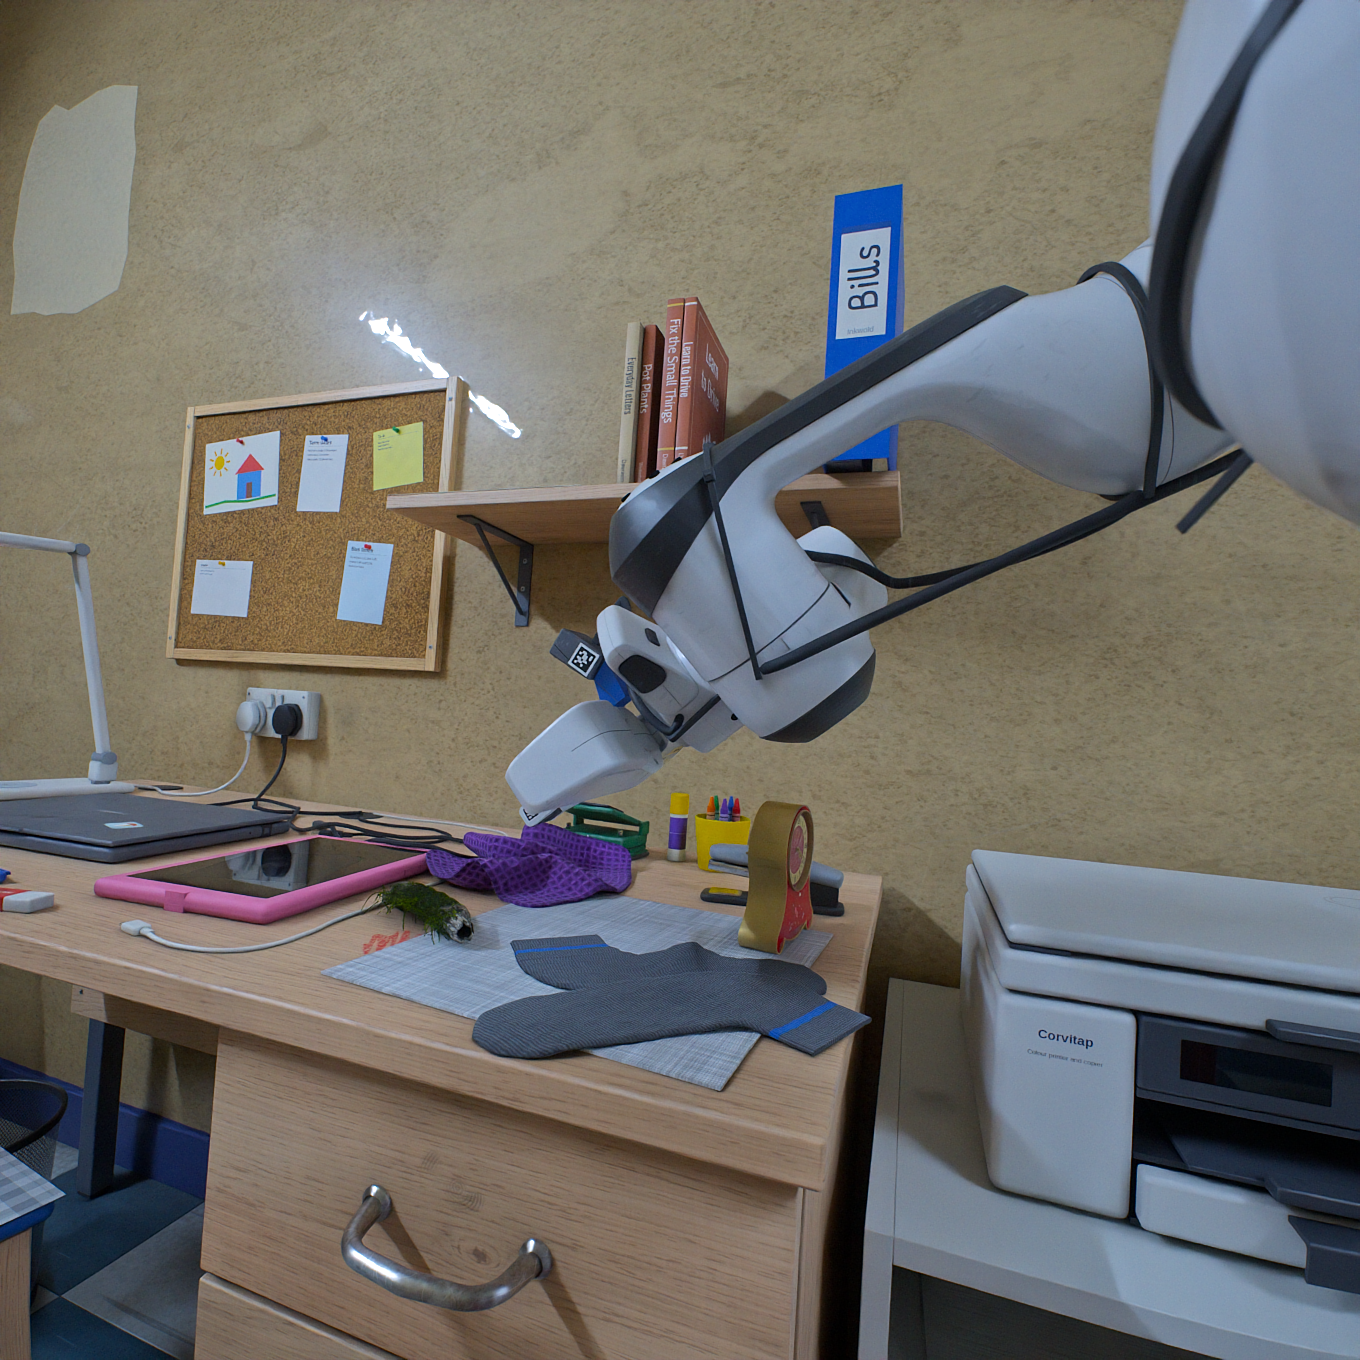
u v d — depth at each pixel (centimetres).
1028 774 87.0
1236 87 6.9
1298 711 78.6
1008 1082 47.6
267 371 131.6
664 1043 39.7
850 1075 65.7
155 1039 131.9
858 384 34.8
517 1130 38.7
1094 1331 57.5
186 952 48.9
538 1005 42.8
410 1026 40.1
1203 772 81.1
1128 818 83.3
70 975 47.9
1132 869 72.1
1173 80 8.4
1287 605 79.4
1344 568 78.0
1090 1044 46.2
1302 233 6.8
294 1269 43.0
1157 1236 44.8
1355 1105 41.6
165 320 141.3
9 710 150.6
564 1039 38.6
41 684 147.7
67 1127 136.6
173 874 62.4
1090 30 89.2
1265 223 7.1
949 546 91.4
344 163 128.2
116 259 147.0
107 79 151.5
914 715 91.6
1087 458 33.7
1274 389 8.0
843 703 39.2
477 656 113.3
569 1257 37.3
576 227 111.8
